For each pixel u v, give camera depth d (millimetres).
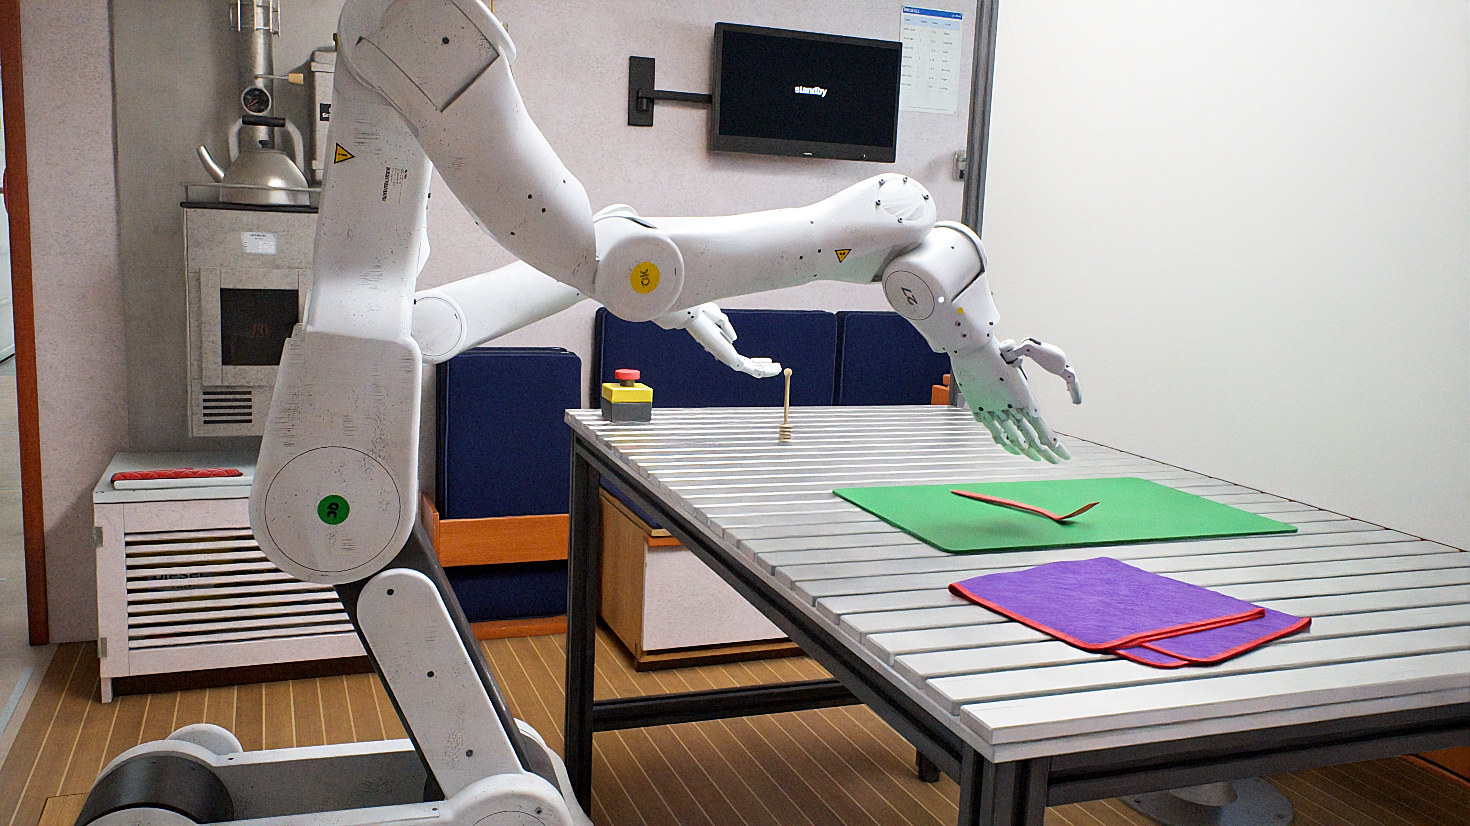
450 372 2915
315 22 2836
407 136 1131
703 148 3259
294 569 1142
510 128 985
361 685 2681
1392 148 1365
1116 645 915
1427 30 1321
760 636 2885
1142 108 1770
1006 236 2116
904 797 2254
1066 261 1950
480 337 1431
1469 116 1274
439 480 3049
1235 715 832
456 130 965
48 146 2693
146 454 2826
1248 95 1571
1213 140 1633
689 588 2796
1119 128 1820
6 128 2649
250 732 2416
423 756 1255
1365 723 883
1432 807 2304
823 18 3327
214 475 2550
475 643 1309
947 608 1007
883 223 1191
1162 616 981
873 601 1018
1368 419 1400
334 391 1127
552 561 3080
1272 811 2238
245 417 2627
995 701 818
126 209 2752
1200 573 1150
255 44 2677
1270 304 1540
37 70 2662
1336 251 1440
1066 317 1952
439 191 3021
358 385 1132
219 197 2820
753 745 2454
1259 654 925
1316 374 1471
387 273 1167
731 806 2190
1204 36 1647
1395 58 1360
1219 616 988
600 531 3114
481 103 965
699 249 1110
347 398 1131
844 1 3342
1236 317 1596
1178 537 1278
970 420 2070
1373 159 1389
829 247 1181
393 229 1163
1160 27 1731
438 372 3041
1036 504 1406
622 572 2927
